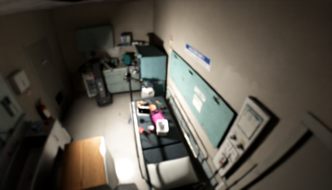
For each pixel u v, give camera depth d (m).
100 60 3.082
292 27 0.504
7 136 1.253
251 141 0.840
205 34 1.313
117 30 3.509
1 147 1.103
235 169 1.076
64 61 3.467
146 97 2.875
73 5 2.738
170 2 2.114
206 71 1.415
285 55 0.579
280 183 0.644
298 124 0.536
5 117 1.276
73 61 3.597
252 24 0.748
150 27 3.729
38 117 2.083
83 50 3.233
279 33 0.585
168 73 2.827
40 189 1.132
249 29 0.782
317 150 0.447
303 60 0.488
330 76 0.374
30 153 1.563
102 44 3.313
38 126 1.641
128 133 2.930
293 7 0.467
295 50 0.519
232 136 1.008
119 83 3.880
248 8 0.742
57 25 2.869
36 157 1.546
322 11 0.343
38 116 2.087
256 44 0.756
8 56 1.381
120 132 2.933
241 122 0.925
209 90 1.351
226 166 1.140
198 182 1.473
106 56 3.854
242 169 0.987
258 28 0.712
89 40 3.139
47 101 2.473
